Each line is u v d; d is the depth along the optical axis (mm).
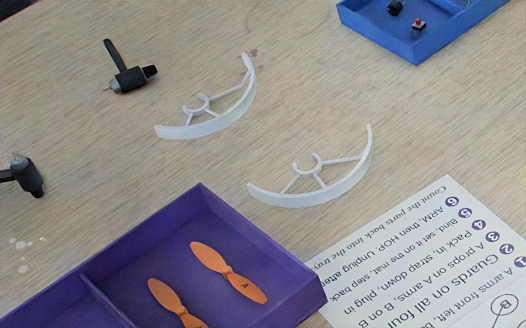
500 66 670
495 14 707
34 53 737
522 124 630
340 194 594
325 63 692
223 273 564
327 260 573
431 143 628
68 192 635
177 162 642
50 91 705
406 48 674
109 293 571
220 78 694
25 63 730
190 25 739
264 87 682
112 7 765
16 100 703
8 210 630
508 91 652
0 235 616
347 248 577
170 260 582
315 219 596
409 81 670
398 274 560
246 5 747
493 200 590
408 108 652
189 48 720
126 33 741
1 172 620
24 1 2007
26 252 604
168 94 689
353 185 598
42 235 612
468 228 577
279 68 694
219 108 673
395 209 593
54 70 721
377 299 550
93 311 564
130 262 583
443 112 646
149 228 582
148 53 722
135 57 720
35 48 741
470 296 545
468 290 548
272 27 726
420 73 674
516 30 693
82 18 760
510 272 553
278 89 679
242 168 632
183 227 599
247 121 661
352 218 593
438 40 682
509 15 705
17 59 734
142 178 636
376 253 572
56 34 750
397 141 633
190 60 711
